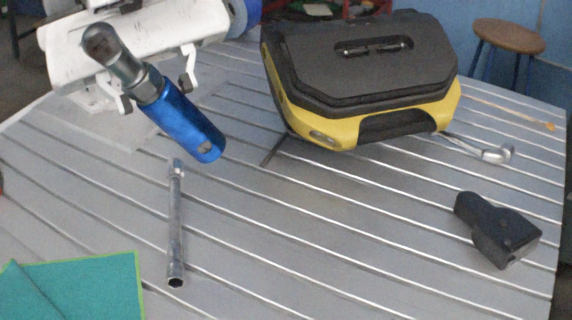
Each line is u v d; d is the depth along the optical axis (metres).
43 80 2.560
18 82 2.549
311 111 0.713
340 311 0.535
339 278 0.575
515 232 0.598
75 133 0.802
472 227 0.645
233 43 1.122
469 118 0.891
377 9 2.169
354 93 0.695
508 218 0.623
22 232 0.600
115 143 0.762
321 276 0.577
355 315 0.531
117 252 0.588
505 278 0.574
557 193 0.717
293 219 0.655
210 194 0.689
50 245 0.587
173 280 0.557
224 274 0.573
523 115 0.897
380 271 0.587
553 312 1.386
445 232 0.643
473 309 0.547
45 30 0.458
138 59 0.479
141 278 0.559
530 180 0.742
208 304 0.535
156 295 0.555
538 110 0.947
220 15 0.511
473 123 0.877
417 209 0.679
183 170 0.704
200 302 0.537
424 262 0.598
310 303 0.544
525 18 1.950
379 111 0.727
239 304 0.538
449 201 0.695
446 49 0.756
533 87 2.097
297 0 2.217
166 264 0.580
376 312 0.535
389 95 0.710
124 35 0.473
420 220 0.661
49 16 0.461
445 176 0.743
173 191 0.659
